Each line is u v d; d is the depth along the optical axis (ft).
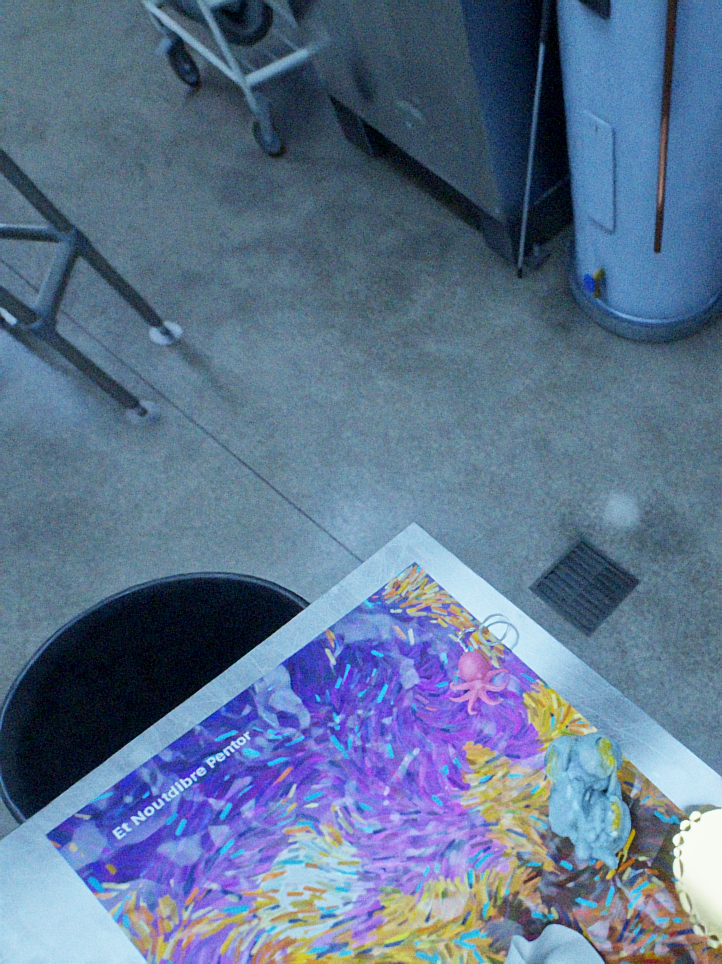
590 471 4.989
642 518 4.836
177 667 2.603
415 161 6.017
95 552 4.488
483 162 5.014
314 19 5.239
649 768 1.145
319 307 5.473
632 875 1.067
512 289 5.690
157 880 1.045
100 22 6.660
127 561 4.474
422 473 4.897
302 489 4.778
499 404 5.201
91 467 4.747
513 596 4.514
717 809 0.897
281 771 1.116
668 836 1.095
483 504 4.816
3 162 4.001
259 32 5.572
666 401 5.299
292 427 4.990
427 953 1.012
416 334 5.431
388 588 1.267
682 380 5.393
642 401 5.288
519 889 1.052
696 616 4.515
